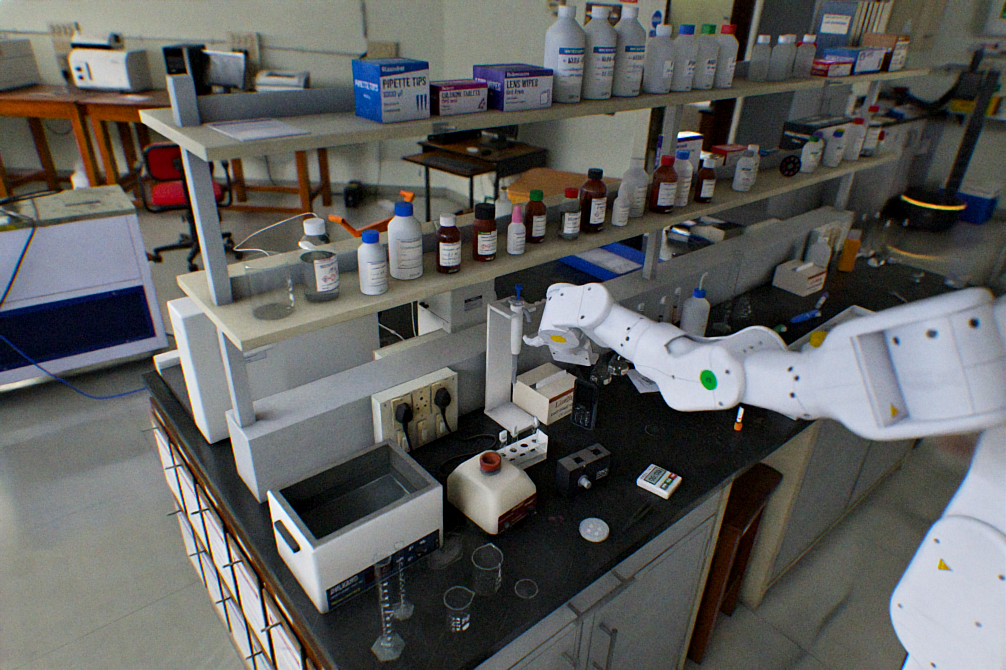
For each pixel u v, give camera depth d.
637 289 1.924
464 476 1.273
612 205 1.748
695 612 1.780
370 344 1.636
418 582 1.160
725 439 1.568
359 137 1.030
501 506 1.233
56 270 2.868
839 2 2.245
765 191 1.948
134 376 3.261
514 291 2.263
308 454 1.342
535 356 1.700
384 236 1.477
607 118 4.402
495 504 1.228
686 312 1.945
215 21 5.419
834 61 2.003
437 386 1.445
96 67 5.002
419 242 1.250
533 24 4.659
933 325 0.670
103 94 5.060
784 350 0.906
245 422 1.267
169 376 1.651
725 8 7.696
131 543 2.324
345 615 1.094
